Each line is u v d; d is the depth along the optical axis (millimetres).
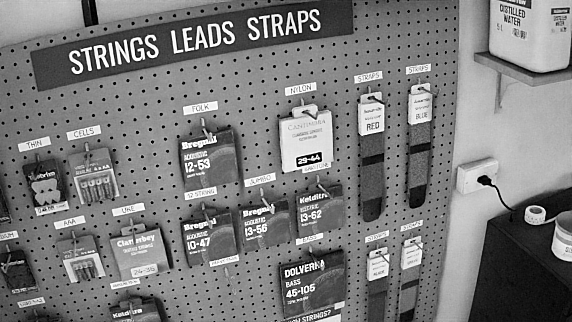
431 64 1092
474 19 1110
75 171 912
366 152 1104
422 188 1200
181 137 970
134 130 933
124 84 892
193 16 886
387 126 1116
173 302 1116
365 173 1125
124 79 889
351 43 1009
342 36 996
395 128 1126
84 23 842
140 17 855
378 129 1089
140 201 993
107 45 851
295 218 1132
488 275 1363
